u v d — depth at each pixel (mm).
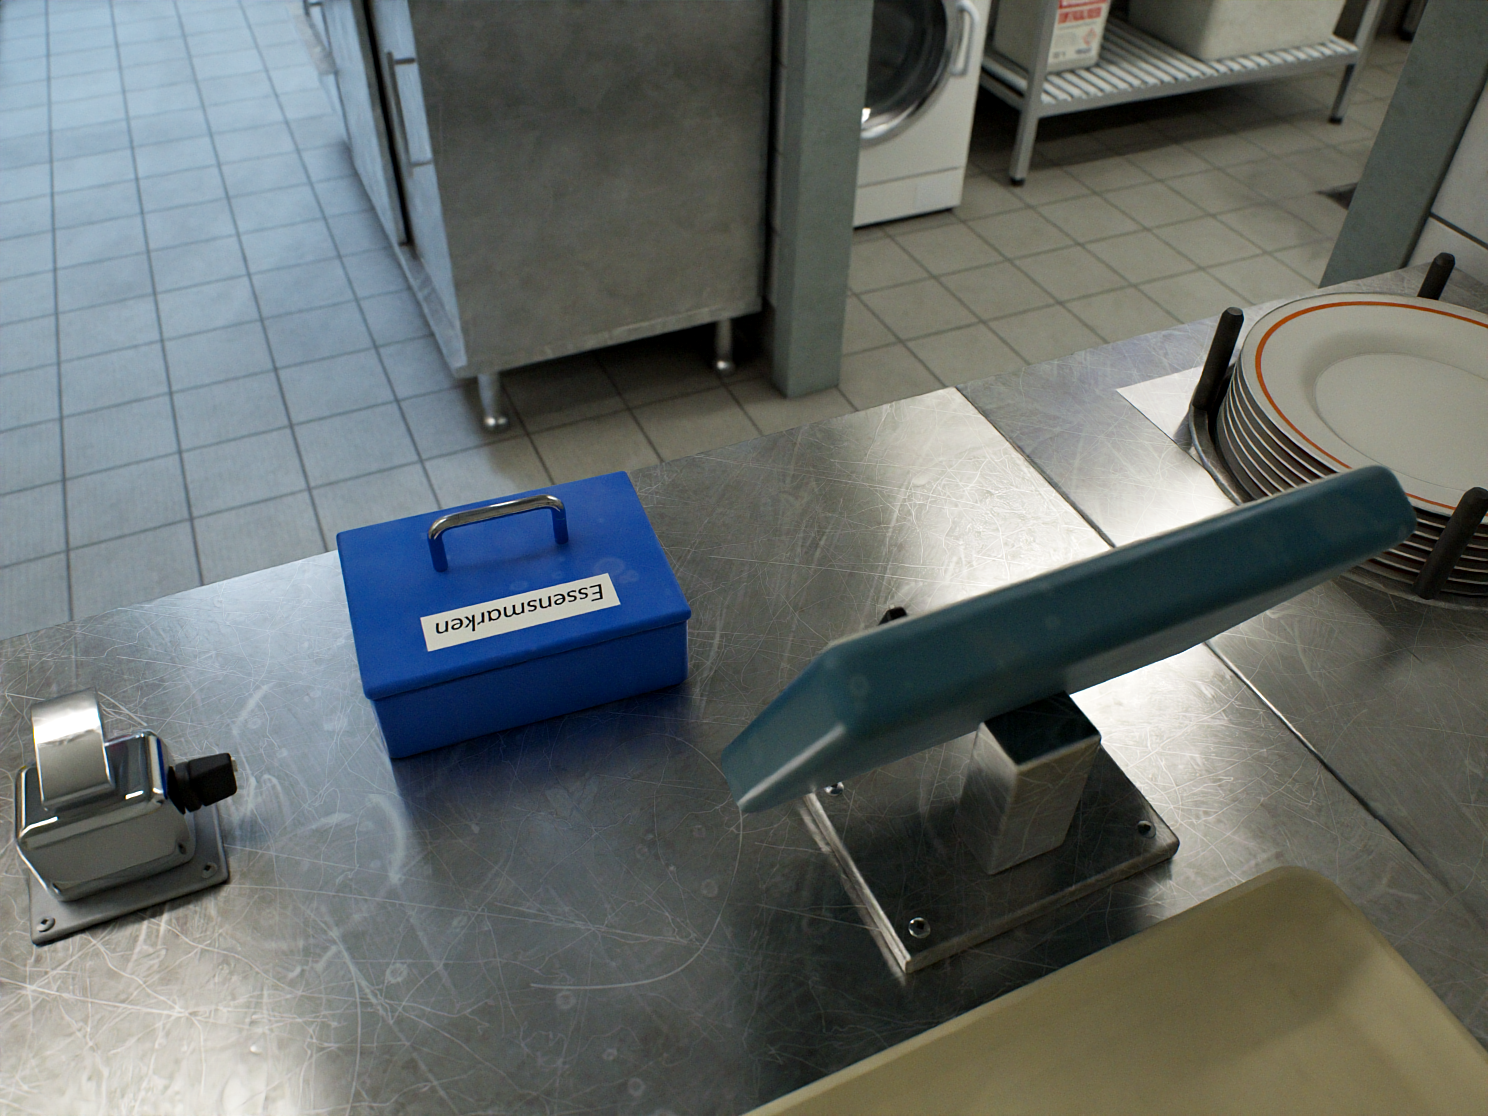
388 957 480
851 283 2609
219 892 500
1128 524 684
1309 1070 435
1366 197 989
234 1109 434
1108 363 804
